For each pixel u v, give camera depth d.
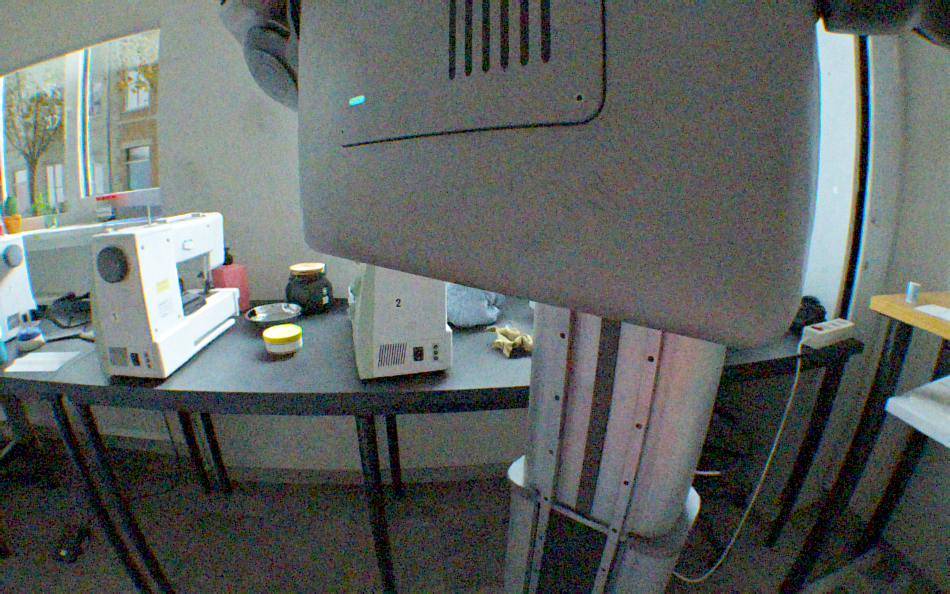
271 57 0.264
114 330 0.636
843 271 0.923
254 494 1.355
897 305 0.624
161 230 0.675
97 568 0.863
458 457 1.493
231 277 1.062
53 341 0.804
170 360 0.688
